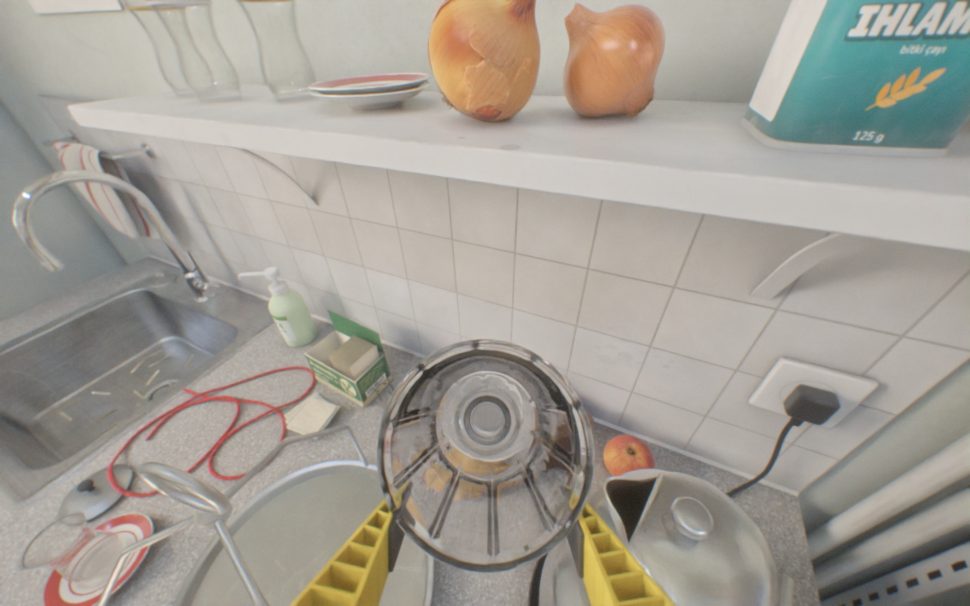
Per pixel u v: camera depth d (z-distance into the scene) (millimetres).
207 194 748
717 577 208
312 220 638
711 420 495
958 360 325
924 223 144
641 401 534
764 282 346
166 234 805
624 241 401
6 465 573
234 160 638
